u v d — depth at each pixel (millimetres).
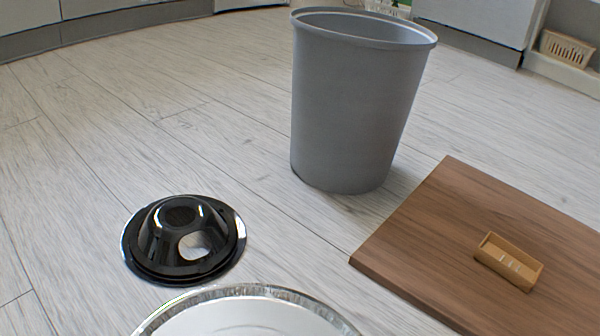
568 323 427
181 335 411
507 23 1432
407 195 679
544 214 635
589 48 1412
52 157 678
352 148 595
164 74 1075
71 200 581
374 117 558
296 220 598
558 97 1354
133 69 1100
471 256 533
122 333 401
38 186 601
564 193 737
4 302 401
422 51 512
